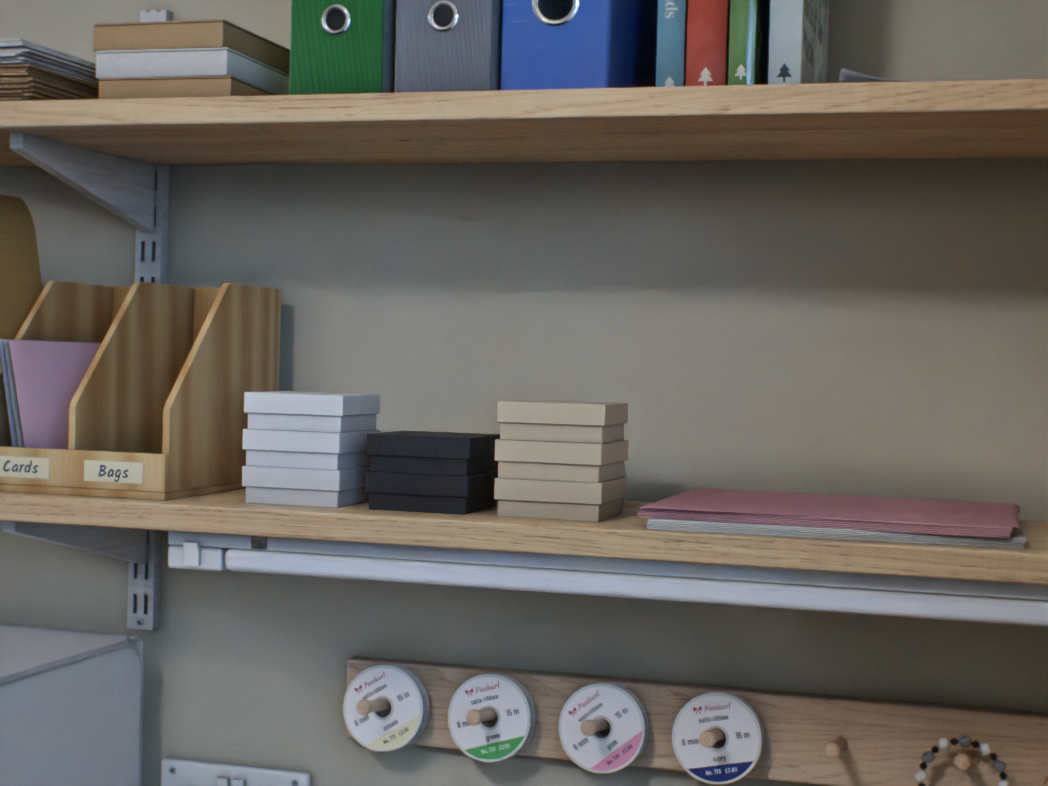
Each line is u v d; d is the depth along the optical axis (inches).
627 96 43.36
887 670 51.30
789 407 52.05
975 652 50.54
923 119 42.44
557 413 45.66
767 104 42.31
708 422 52.80
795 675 52.12
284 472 48.02
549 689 53.69
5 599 60.27
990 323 50.28
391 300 55.82
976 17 50.27
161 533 58.42
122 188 55.62
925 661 50.97
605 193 53.65
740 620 52.59
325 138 49.29
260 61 50.41
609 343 53.69
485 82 44.95
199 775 57.74
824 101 41.90
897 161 51.00
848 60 51.38
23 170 59.81
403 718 53.97
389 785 56.09
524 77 44.64
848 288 51.48
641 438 53.43
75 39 59.12
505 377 54.71
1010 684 50.26
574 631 54.16
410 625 55.79
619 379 53.61
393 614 55.96
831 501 47.86
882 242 51.16
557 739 53.64
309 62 46.42
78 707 53.12
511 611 54.77
